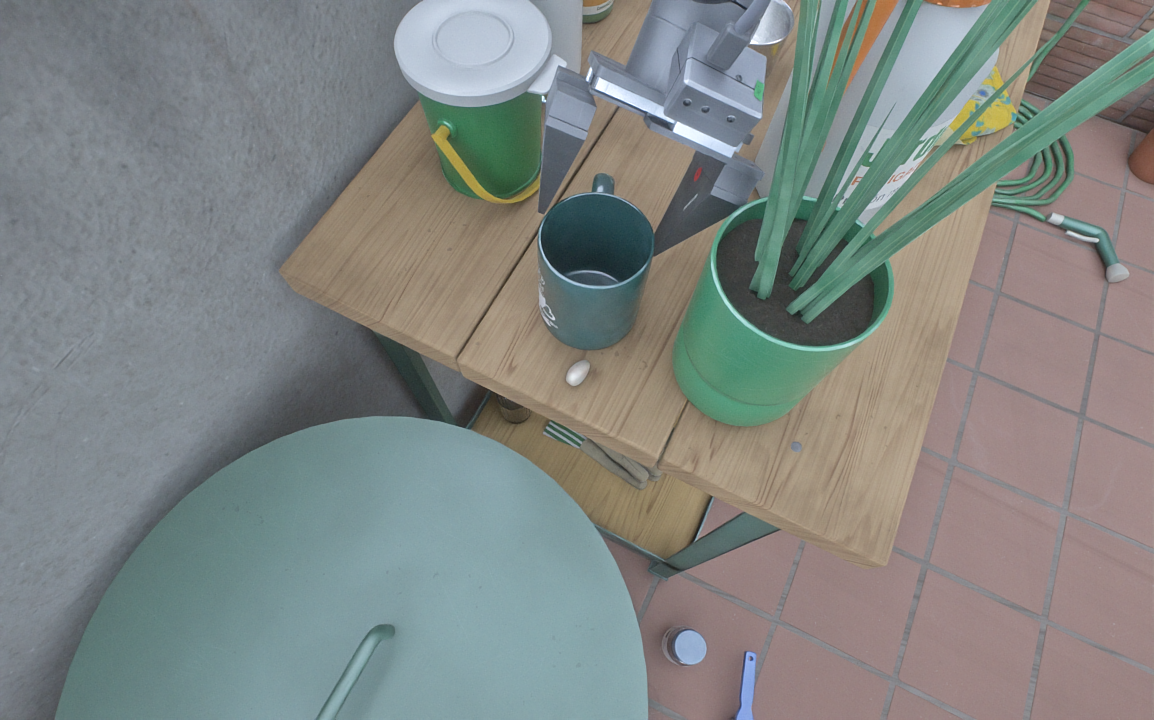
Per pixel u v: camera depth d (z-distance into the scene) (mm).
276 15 432
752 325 332
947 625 1241
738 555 1287
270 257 537
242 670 455
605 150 572
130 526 521
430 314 500
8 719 489
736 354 362
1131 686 1204
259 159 476
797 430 469
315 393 703
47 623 483
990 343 1497
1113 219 1652
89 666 459
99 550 500
